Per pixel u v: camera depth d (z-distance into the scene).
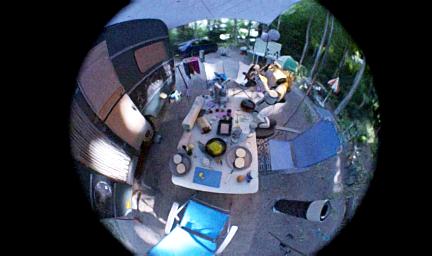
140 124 1.105
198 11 0.587
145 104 1.248
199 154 0.854
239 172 0.762
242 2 0.348
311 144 0.875
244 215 0.937
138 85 0.971
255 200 1.078
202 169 0.765
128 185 0.671
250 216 0.918
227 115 1.127
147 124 1.280
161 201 0.956
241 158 0.811
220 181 0.708
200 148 0.891
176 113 2.089
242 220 0.883
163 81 1.662
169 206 0.933
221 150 0.835
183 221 0.593
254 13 0.613
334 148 0.501
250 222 0.847
